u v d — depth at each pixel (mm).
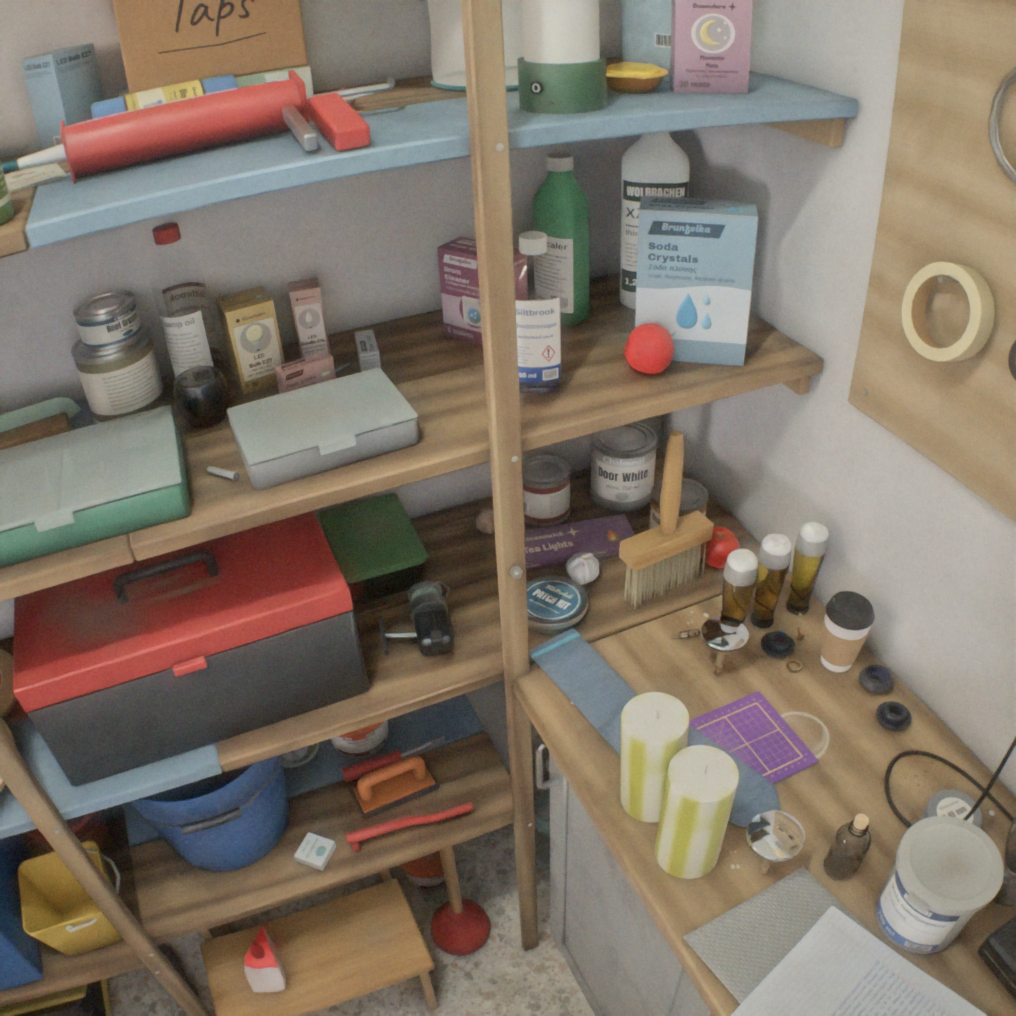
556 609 1227
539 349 997
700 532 1230
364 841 1365
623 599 1273
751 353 1105
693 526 1232
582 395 1033
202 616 1006
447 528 1429
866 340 988
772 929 843
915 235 861
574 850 1298
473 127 729
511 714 1205
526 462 1424
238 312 1021
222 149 779
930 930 766
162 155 759
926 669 1061
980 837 784
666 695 920
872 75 852
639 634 1214
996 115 701
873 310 960
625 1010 1288
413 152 737
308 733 1099
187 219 1043
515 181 1193
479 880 1827
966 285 787
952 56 729
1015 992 735
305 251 1133
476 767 1477
